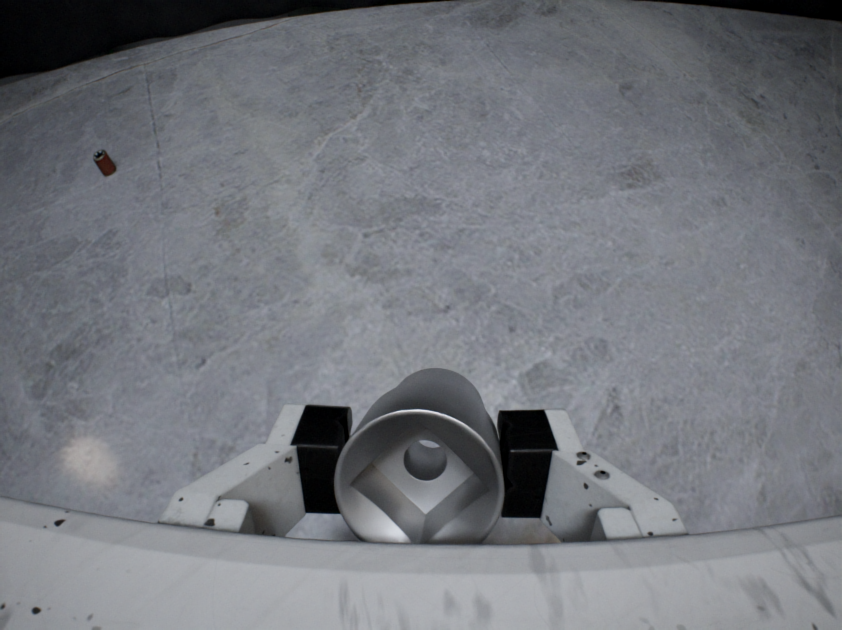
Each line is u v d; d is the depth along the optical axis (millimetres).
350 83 536
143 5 533
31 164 483
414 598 53
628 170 492
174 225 446
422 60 557
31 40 513
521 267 436
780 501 348
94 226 445
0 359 381
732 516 344
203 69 548
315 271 428
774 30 653
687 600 51
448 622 50
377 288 422
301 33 579
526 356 399
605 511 76
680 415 380
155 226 445
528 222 457
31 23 493
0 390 368
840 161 525
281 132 500
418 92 531
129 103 523
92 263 426
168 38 1316
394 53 562
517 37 585
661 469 361
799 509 345
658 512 75
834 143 540
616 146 506
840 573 51
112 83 541
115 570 53
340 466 87
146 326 400
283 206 458
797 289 437
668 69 575
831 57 637
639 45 595
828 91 592
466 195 469
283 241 441
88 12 517
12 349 385
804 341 412
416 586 55
